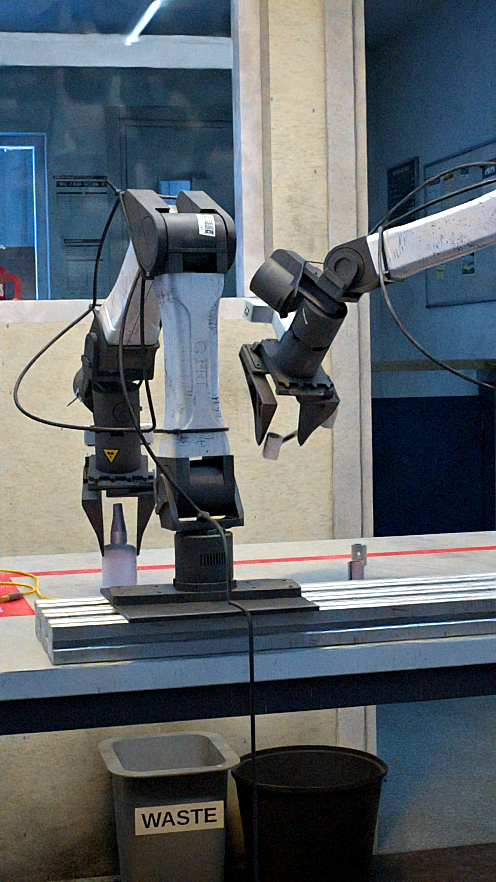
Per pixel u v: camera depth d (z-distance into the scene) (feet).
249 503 9.547
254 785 4.752
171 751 9.306
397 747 12.556
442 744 12.617
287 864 8.752
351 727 9.730
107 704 4.810
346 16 9.467
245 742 9.625
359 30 9.539
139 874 8.586
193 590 5.047
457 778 11.600
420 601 5.072
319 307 5.891
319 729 9.735
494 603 5.135
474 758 12.158
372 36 20.937
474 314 18.385
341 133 9.501
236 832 9.644
